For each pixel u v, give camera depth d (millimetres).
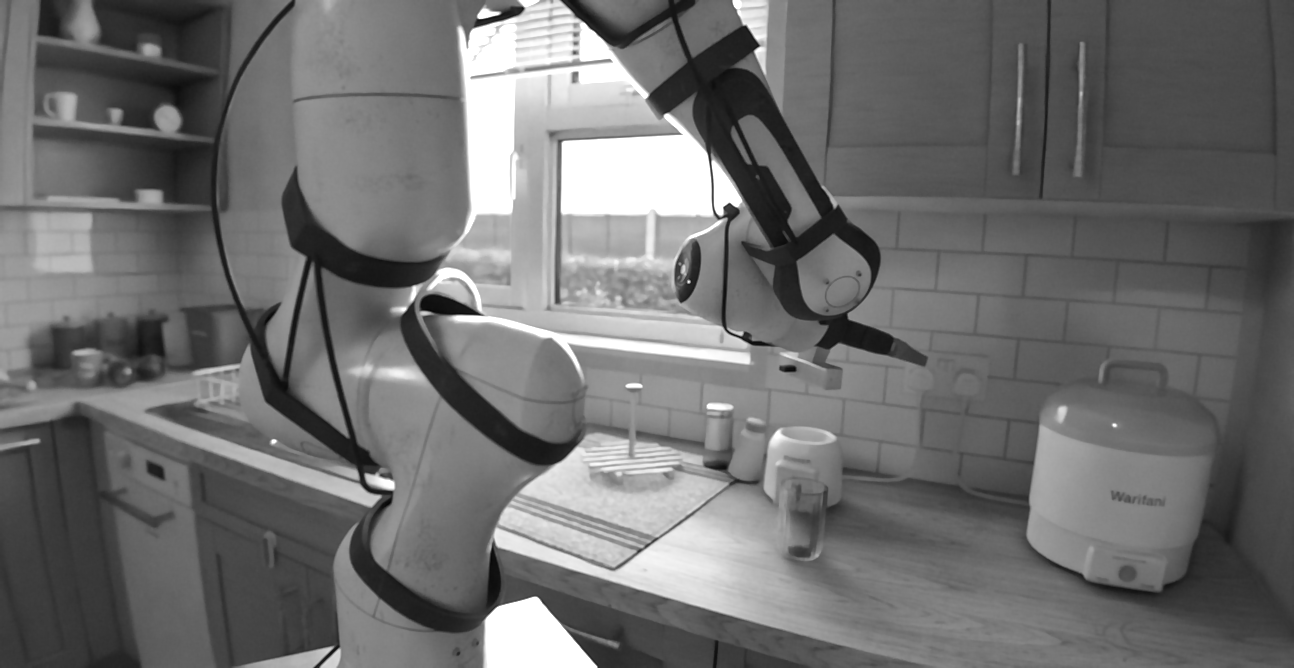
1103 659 637
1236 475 971
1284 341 851
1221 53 693
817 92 924
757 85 485
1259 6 659
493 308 1840
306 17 347
